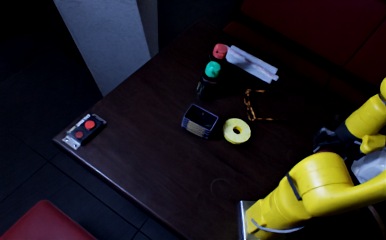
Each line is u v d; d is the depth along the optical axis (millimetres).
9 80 1758
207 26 1225
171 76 1026
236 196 818
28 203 1392
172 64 1060
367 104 695
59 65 1896
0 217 1336
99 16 1318
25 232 916
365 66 1498
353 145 773
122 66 1593
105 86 1718
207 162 861
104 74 1633
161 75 1019
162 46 2185
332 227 822
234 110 994
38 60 1885
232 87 1053
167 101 960
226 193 817
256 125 976
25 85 1760
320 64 1689
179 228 739
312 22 1499
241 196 821
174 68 1051
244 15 1751
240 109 1002
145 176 799
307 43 1592
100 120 868
